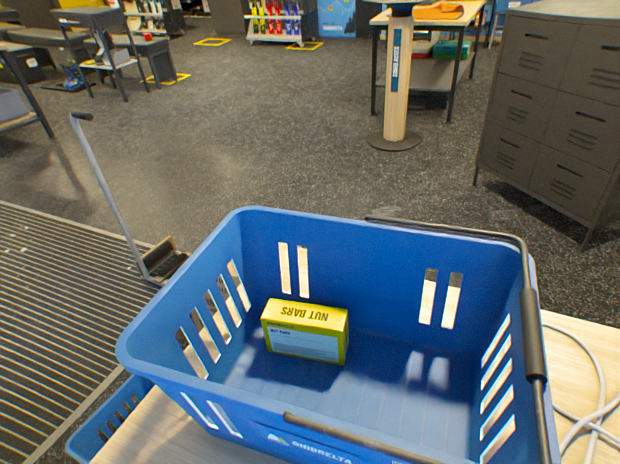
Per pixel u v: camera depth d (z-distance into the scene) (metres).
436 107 3.715
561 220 2.255
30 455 1.416
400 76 2.849
